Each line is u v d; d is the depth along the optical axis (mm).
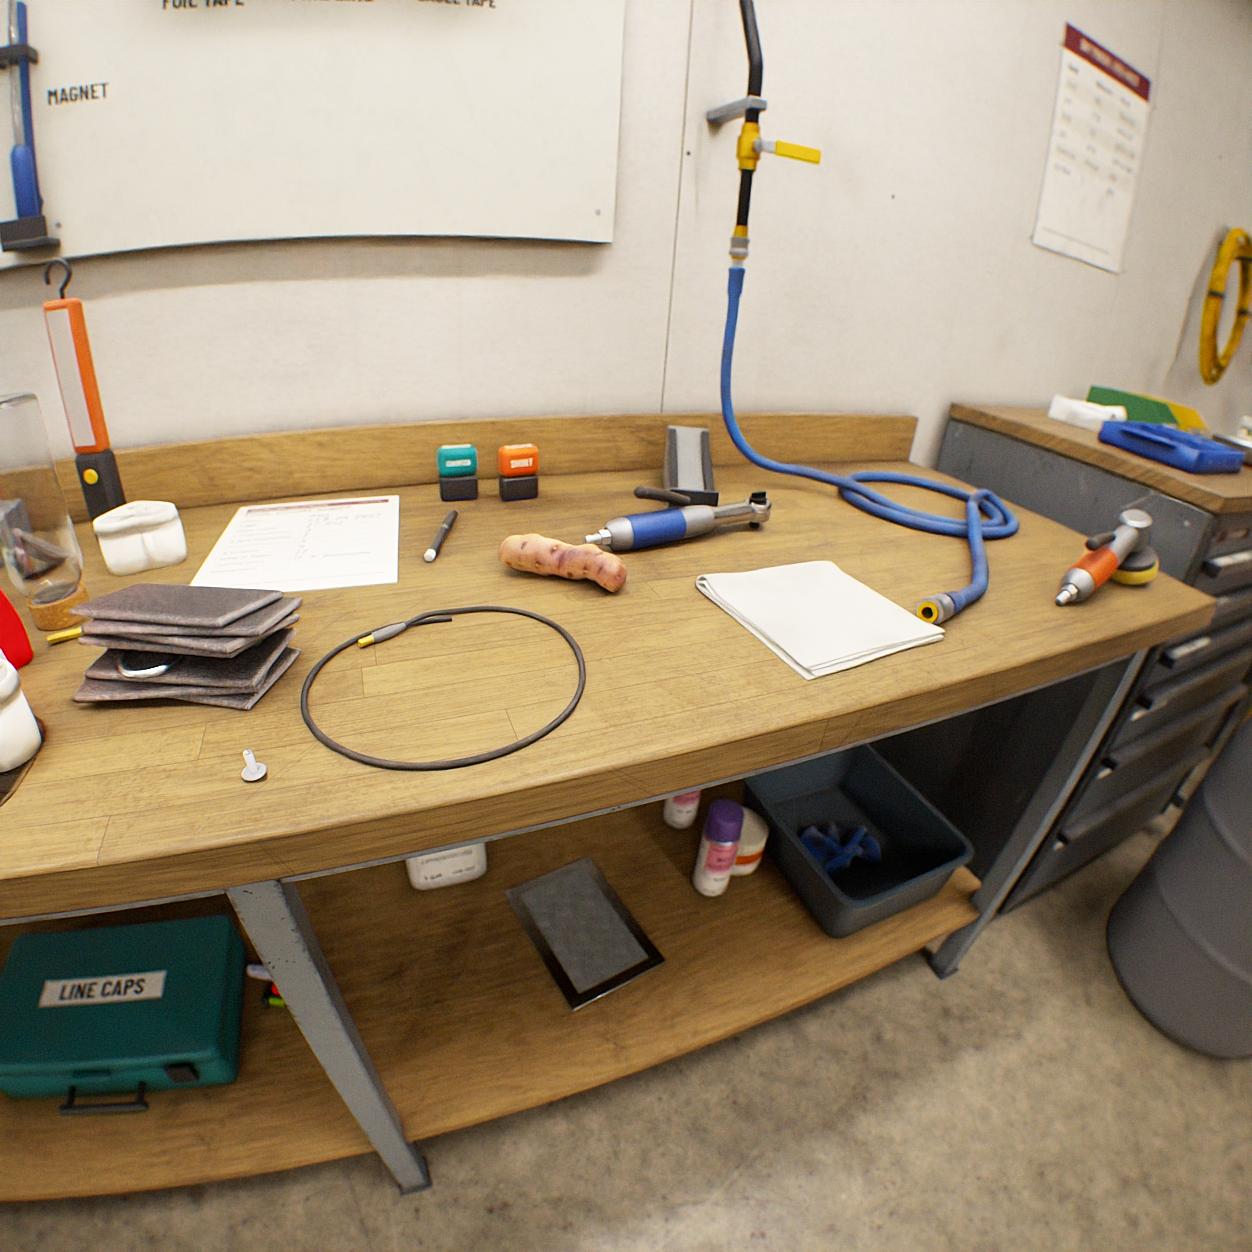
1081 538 874
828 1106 959
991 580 703
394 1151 721
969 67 858
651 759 417
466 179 720
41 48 466
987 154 954
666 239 866
